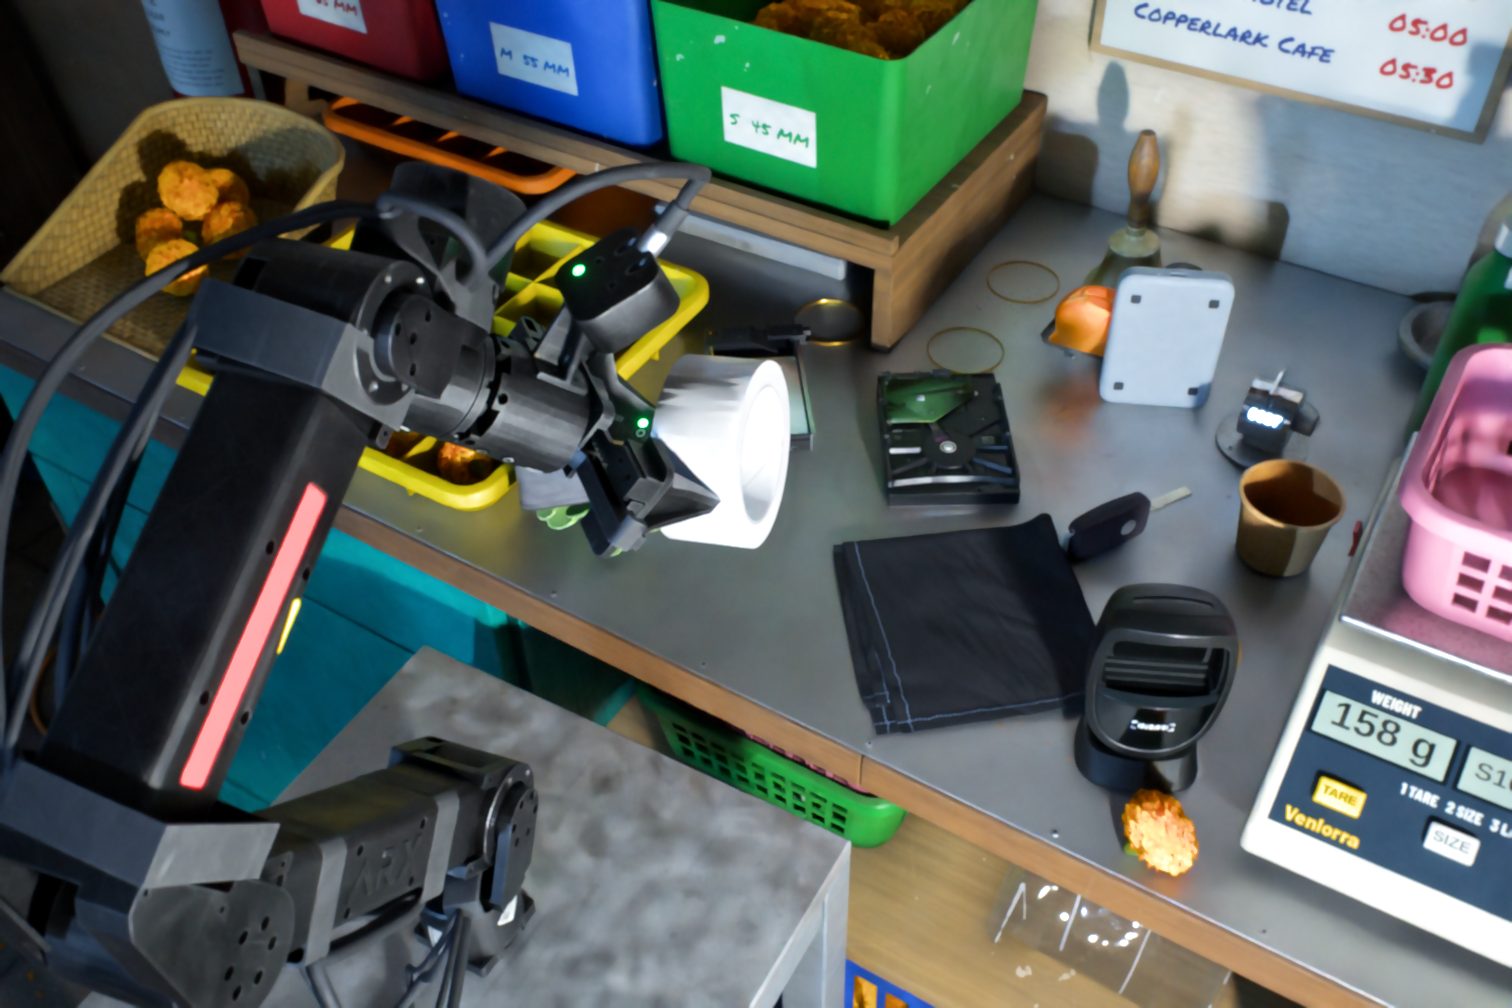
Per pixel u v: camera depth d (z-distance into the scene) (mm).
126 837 482
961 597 1011
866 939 1157
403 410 601
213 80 1793
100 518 551
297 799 679
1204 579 1027
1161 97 1290
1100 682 856
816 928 917
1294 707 854
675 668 977
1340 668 856
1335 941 817
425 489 1053
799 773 1156
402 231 617
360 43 1385
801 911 879
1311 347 1223
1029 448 1134
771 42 1115
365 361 562
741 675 969
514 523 1082
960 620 995
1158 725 858
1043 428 1152
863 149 1132
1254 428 1099
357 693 1350
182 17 1736
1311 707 849
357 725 990
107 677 514
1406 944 815
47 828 489
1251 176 1289
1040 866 882
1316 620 996
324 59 1395
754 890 890
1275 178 1278
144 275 1331
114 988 540
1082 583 1026
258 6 1785
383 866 682
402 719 993
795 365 1188
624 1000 838
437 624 1157
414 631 1188
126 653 517
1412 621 852
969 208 1270
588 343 671
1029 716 939
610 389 763
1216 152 1293
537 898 888
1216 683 848
